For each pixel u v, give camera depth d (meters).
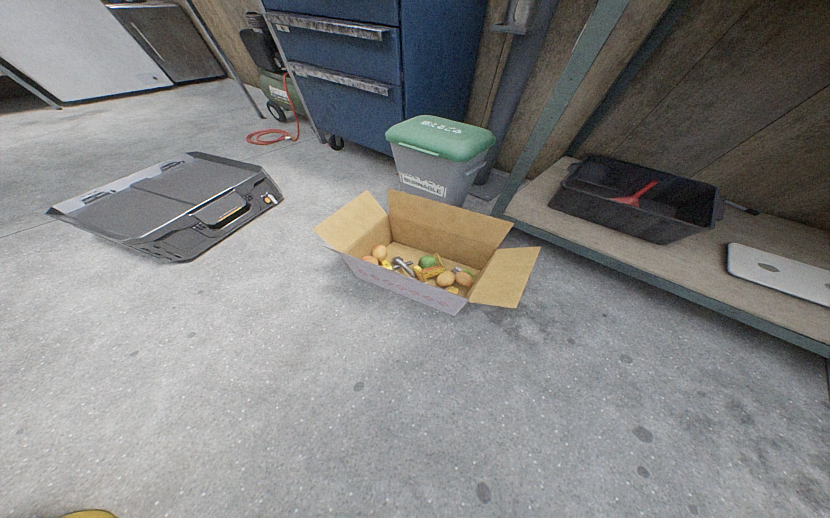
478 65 0.912
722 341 0.670
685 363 0.628
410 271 0.718
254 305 0.703
